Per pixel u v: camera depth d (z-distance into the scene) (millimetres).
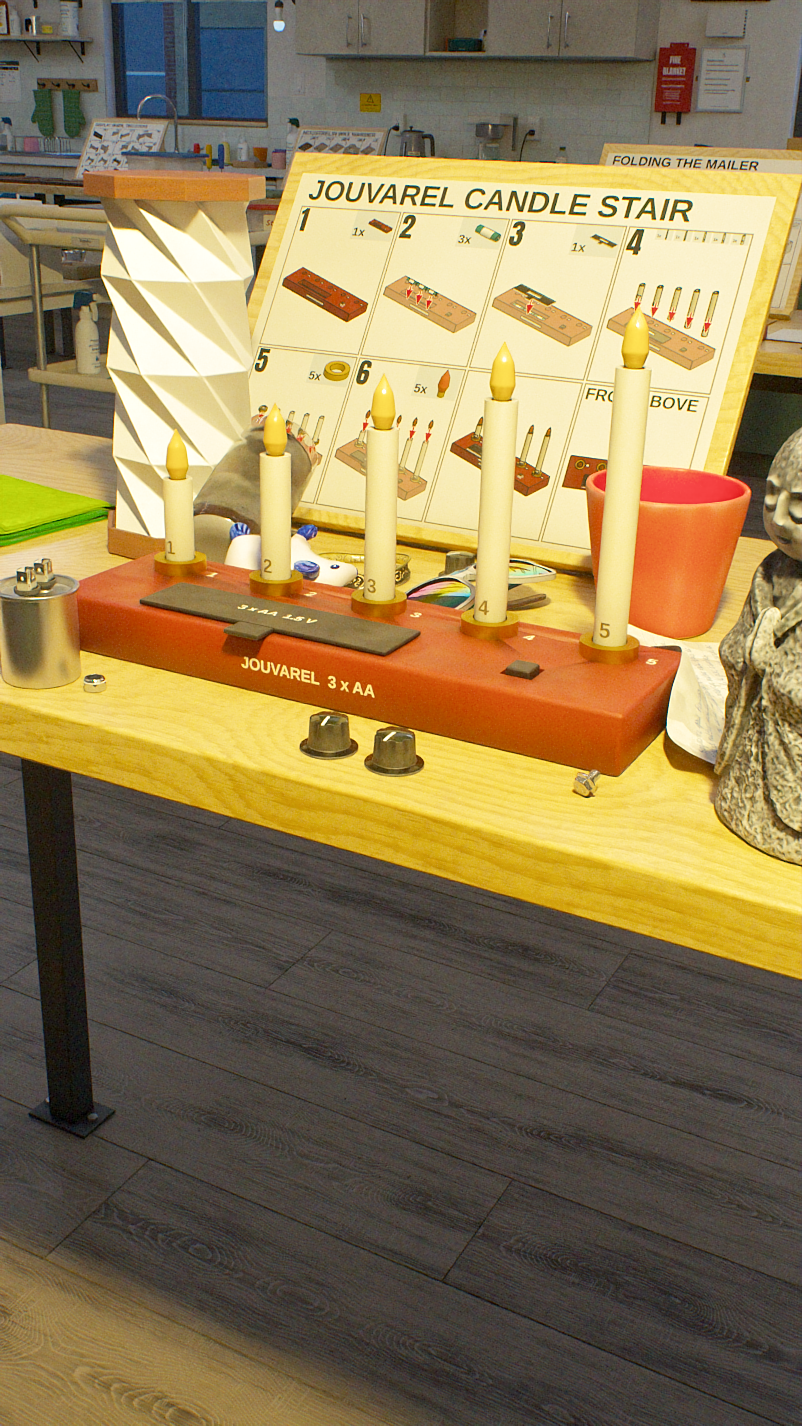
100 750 793
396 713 793
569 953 2190
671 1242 1627
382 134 6205
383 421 825
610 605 791
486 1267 1583
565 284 1126
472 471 1122
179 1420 1386
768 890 637
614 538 777
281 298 1231
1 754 2804
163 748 770
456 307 1160
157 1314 1507
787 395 5044
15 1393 1409
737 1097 1875
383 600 864
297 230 1240
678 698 788
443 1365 1456
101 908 2273
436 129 7955
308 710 815
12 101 9243
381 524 846
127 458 1061
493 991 2088
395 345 1175
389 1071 1904
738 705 671
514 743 763
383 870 2415
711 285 1077
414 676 780
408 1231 1631
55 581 836
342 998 2060
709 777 746
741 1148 1781
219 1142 1763
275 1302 1527
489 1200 1682
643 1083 1897
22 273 3776
